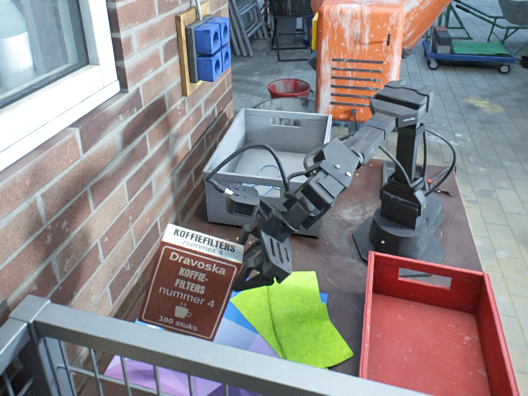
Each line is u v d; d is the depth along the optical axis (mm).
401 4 1510
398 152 960
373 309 873
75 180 752
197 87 1226
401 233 984
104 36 838
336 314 880
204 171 1094
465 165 2470
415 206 984
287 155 1450
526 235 1923
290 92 3218
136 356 546
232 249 701
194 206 1312
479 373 746
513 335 1468
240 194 652
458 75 3855
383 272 886
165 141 1086
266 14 5222
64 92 738
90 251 810
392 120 793
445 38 3869
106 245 861
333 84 1578
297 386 487
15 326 569
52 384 626
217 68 1193
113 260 890
